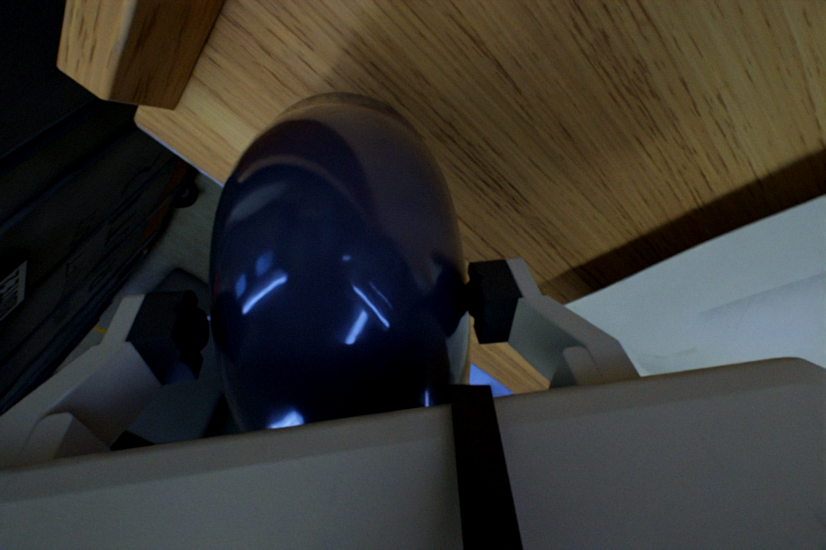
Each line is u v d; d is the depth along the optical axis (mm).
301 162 108
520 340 112
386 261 102
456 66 187
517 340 113
